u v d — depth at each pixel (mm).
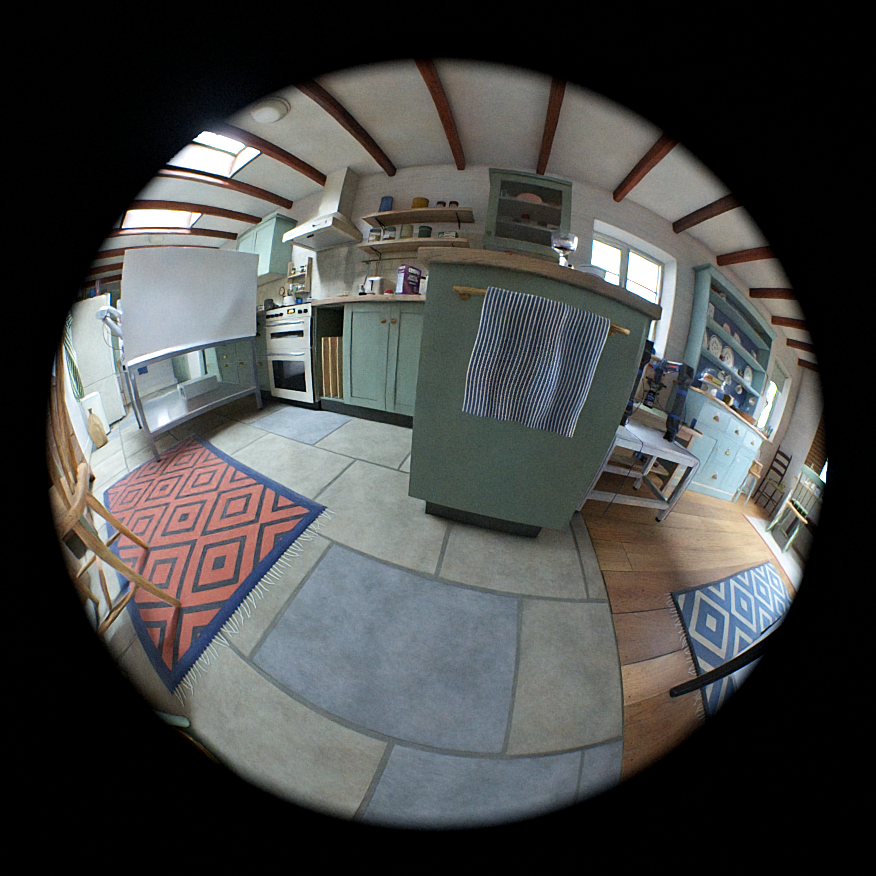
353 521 785
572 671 327
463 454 654
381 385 1430
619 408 467
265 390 1743
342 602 500
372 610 498
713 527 744
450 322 496
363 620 465
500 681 335
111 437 670
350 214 1267
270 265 1391
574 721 188
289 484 894
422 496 772
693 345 960
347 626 439
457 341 514
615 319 375
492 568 671
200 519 563
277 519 701
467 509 748
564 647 400
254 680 215
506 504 698
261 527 646
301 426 1422
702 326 806
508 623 491
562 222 827
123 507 357
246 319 1166
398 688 312
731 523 732
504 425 582
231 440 1121
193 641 203
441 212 1069
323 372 1529
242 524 627
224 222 1028
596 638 402
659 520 856
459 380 559
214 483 756
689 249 596
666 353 1183
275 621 387
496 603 553
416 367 1326
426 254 408
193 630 229
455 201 1006
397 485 1016
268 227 1162
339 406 1666
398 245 1282
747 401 829
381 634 438
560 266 348
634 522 876
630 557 675
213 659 200
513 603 551
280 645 331
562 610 514
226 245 1530
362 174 1010
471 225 1207
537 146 498
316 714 202
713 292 593
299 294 1774
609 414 483
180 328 673
